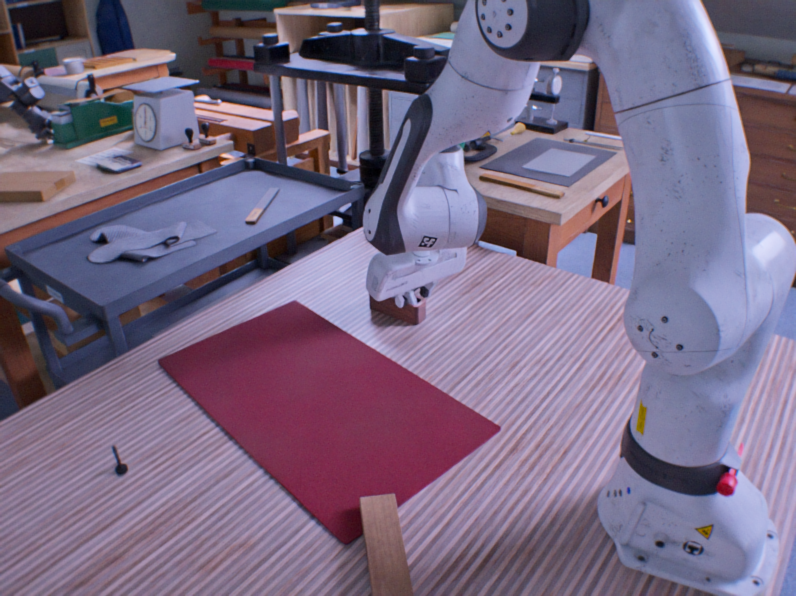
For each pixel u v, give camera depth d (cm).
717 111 52.5
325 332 115.2
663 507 67.8
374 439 90.6
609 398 97.6
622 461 73.4
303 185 171.7
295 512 79.6
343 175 229.6
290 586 70.0
